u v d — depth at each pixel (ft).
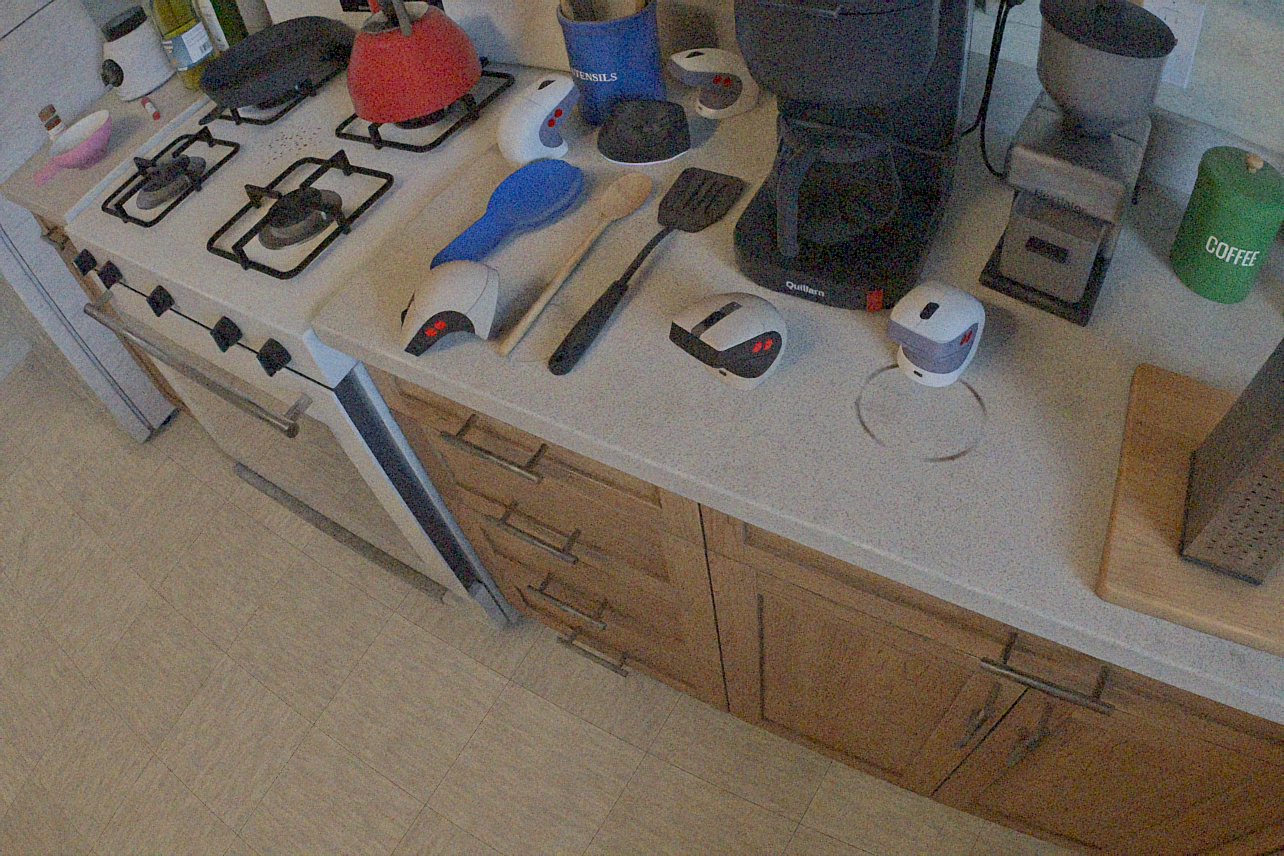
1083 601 1.903
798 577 2.682
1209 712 2.072
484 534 4.119
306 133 3.871
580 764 4.685
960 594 2.023
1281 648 1.662
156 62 4.523
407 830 4.482
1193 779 2.450
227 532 5.985
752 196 2.990
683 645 3.862
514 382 2.556
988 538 2.052
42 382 7.494
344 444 3.556
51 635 5.499
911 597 2.455
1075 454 2.170
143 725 4.983
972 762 3.266
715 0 3.399
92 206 3.884
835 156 2.250
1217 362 2.302
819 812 4.349
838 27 1.807
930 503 2.138
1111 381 2.308
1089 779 2.884
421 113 3.483
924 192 2.719
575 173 3.128
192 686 5.170
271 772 4.750
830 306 2.572
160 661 5.309
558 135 3.237
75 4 4.371
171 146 4.041
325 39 3.991
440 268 2.530
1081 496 2.087
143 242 3.512
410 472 3.833
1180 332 2.394
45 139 4.648
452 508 4.042
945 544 2.059
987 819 3.857
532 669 5.099
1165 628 1.816
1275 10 2.075
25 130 4.456
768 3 1.767
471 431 3.137
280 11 4.442
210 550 5.894
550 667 5.097
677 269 2.786
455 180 3.282
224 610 5.549
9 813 4.487
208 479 6.340
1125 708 2.268
